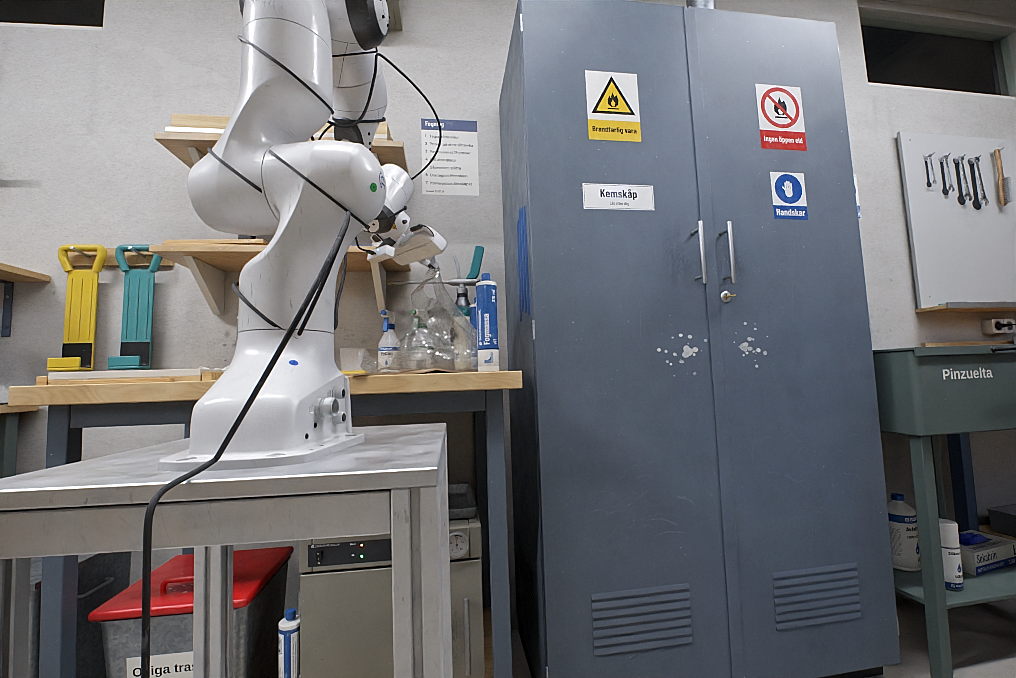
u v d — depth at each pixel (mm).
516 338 1366
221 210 532
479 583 1026
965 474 1714
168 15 1514
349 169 509
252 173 513
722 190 1202
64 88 1444
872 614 1156
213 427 412
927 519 1184
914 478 1217
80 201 1421
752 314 1182
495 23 1687
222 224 551
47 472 398
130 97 1472
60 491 334
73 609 870
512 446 1504
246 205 526
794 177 1239
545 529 1053
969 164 1923
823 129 1269
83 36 1467
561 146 1146
